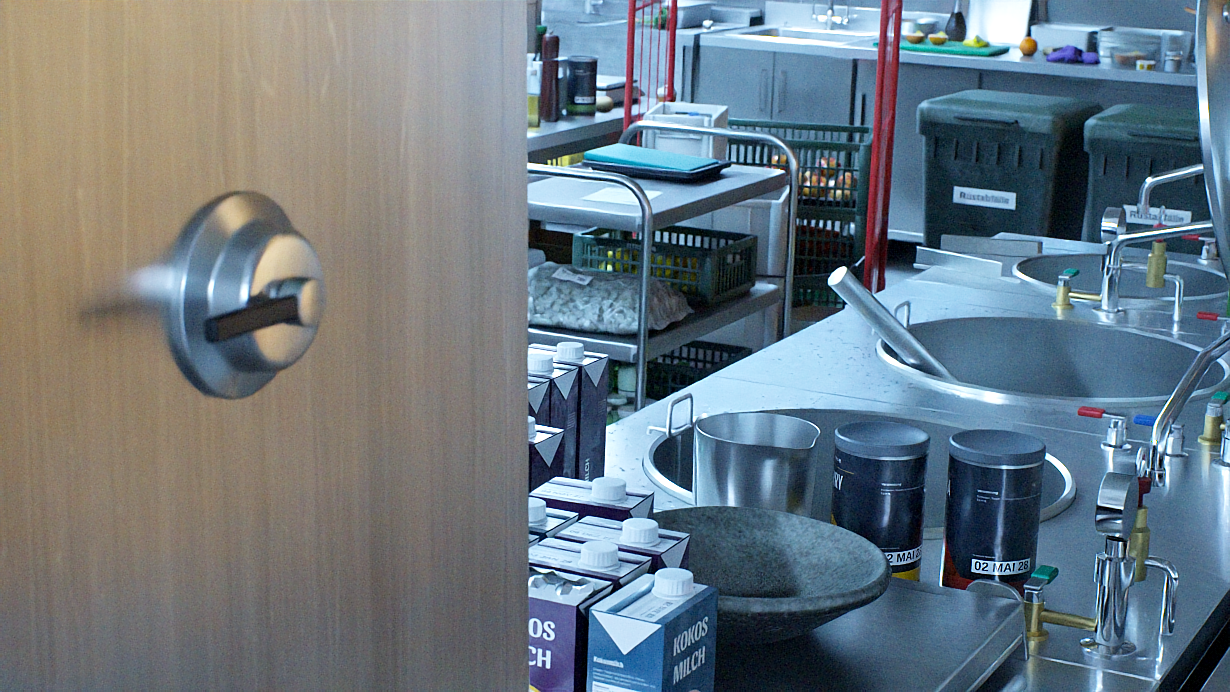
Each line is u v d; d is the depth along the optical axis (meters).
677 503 2.821
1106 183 6.706
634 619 1.660
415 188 1.204
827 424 3.259
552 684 1.703
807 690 2.050
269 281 1.037
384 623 1.220
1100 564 2.334
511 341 1.318
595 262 5.936
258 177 1.073
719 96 9.127
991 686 2.253
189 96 1.019
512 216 1.304
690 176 5.672
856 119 8.884
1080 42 8.886
